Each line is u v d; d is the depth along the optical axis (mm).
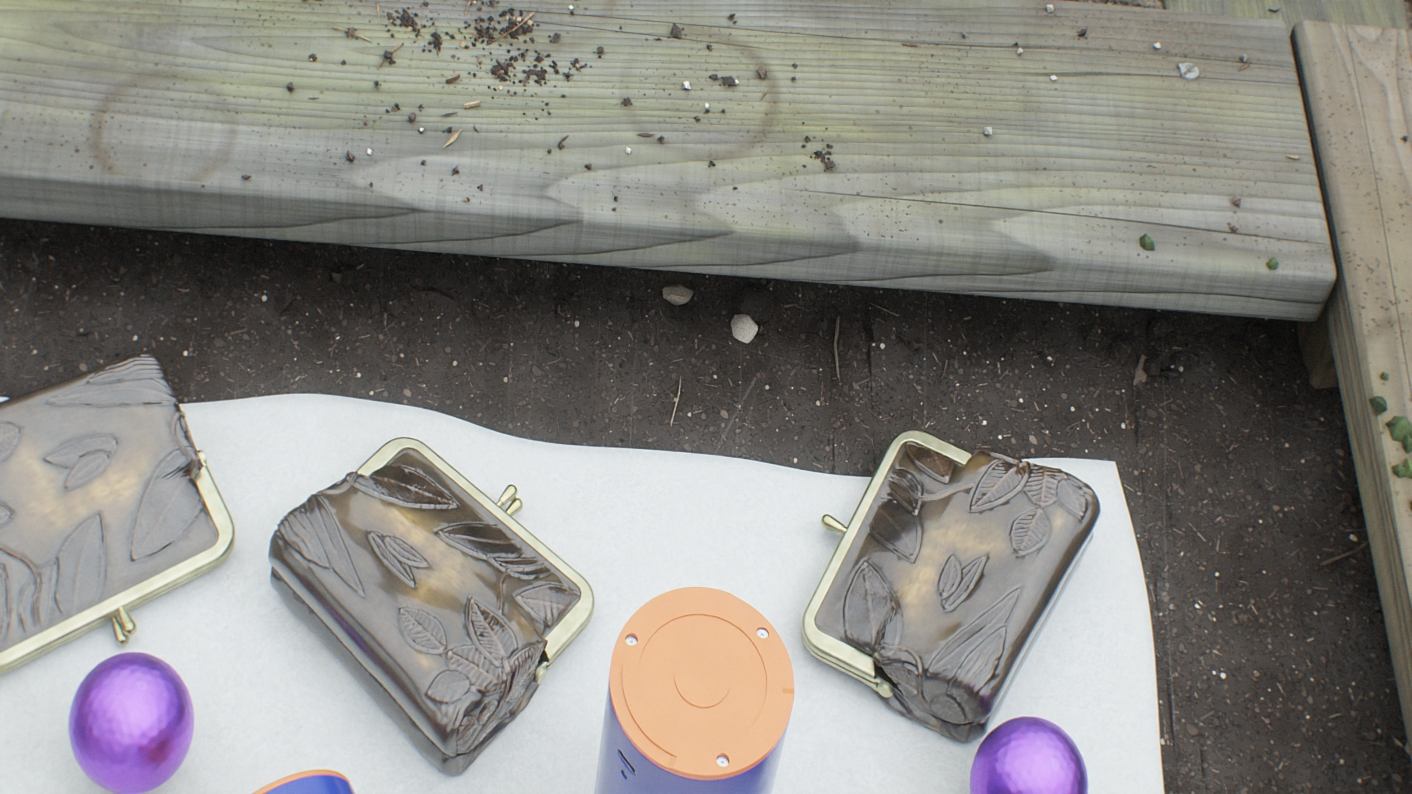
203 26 855
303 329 867
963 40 896
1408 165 882
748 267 842
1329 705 819
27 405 788
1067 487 817
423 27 867
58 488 781
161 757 723
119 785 724
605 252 836
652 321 886
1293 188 869
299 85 843
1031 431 877
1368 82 906
